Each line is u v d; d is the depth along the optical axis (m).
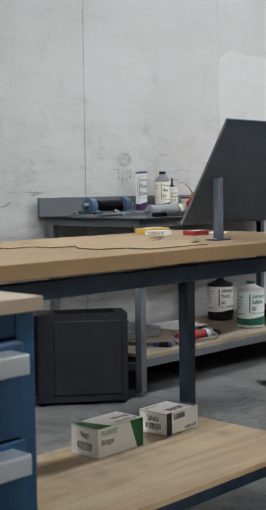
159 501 2.255
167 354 4.652
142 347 4.512
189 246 2.277
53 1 4.969
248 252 2.364
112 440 2.650
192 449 2.693
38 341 4.312
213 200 2.523
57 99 5.020
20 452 1.059
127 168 5.439
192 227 5.894
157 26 5.575
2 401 1.061
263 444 2.735
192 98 5.840
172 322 5.608
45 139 4.970
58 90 5.022
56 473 2.484
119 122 5.374
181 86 5.758
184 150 5.805
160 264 2.121
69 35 5.063
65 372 4.333
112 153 5.343
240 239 2.545
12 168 4.815
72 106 5.102
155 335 5.137
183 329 3.104
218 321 5.652
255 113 6.328
